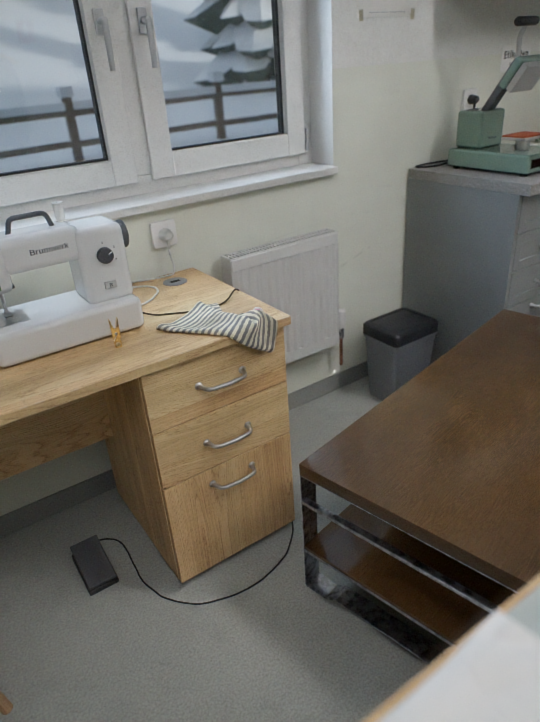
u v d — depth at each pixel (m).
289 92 2.027
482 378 1.721
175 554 1.574
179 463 1.458
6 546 1.838
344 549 1.524
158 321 1.492
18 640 1.527
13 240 1.253
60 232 1.302
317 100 2.076
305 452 2.174
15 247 1.255
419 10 2.088
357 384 2.596
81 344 1.396
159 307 1.579
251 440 1.577
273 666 1.414
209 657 1.447
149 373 1.288
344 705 1.318
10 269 1.266
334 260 2.153
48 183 1.678
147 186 1.873
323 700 1.331
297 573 1.665
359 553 1.508
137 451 1.554
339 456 1.431
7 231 1.275
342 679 1.373
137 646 1.488
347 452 1.443
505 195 2.007
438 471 1.355
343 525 1.387
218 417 1.478
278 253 1.989
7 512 1.860
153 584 1.664
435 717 0.380
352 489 1.319
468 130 2.192
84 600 1.629
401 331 2.260
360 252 2.355
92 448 1.957
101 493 2.038
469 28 2.259
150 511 1.657
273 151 2.075
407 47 2.117
